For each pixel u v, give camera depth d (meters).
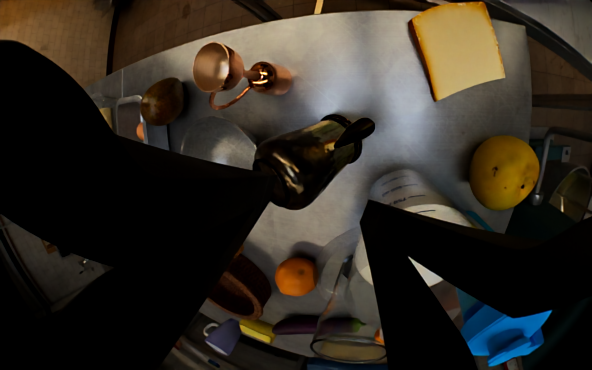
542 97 0.366
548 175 0.292
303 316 0.300
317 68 0.245
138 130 0.318
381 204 0.057
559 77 0.594
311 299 0.287
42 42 0.900
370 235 0.055
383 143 0.229
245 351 0.813
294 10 1.153
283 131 0.267
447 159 0.204
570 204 0.241
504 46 0.162
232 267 0.283
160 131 0.322
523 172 0.112
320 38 0.239
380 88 0.224
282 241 0.288
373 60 0.223
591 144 0.445
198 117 0.314
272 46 0.260
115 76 0.430
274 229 0.289
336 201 0.253
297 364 0.730
